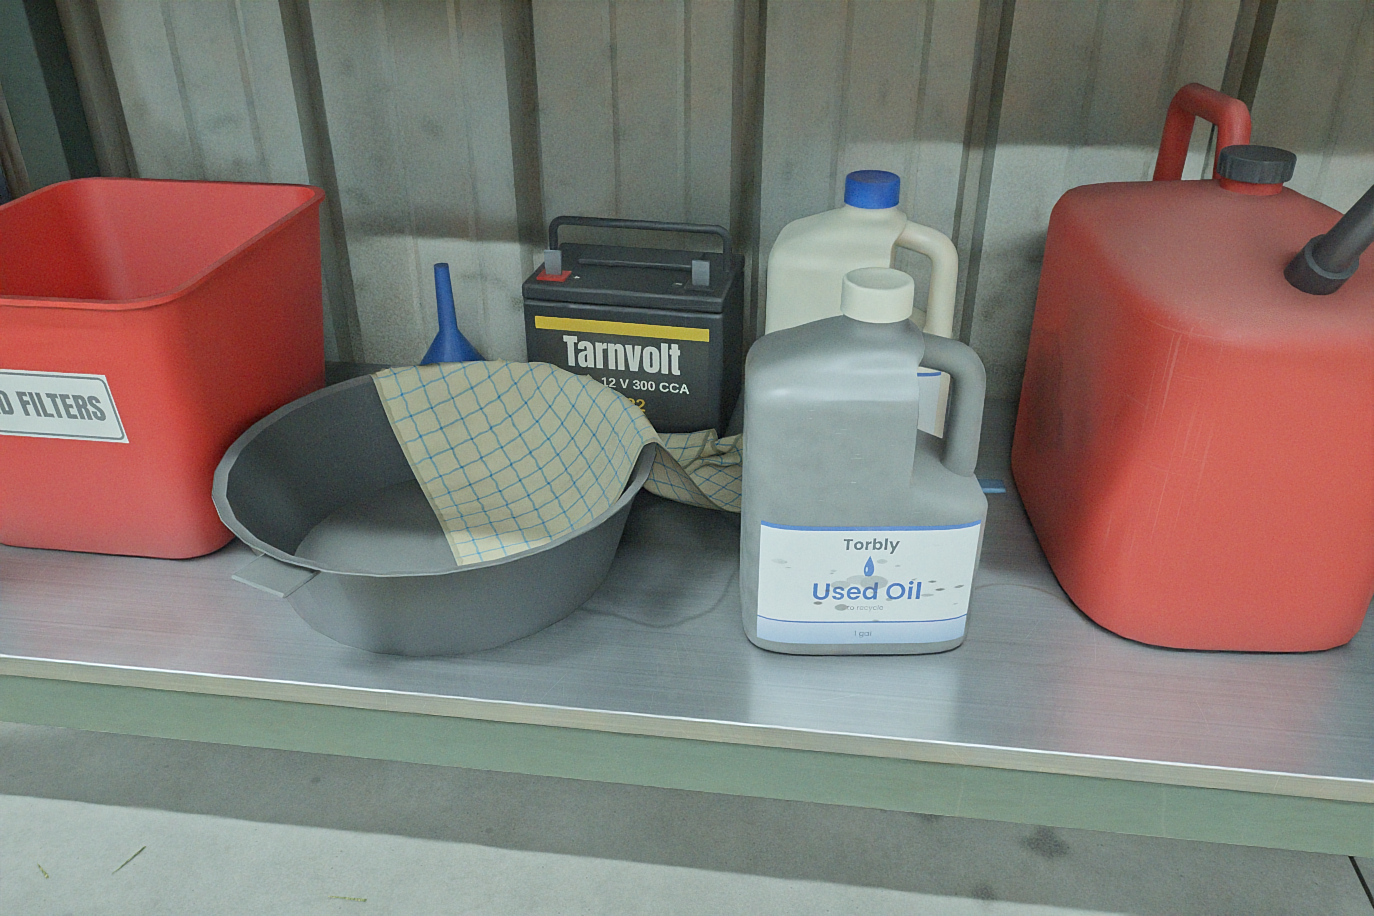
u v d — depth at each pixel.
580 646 0.822
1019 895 0.868
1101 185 0.929
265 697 0.798
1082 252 0.839
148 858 0.900
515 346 1.258
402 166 1.175
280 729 0.815
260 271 0.921
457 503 0.989
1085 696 0.774
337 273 1.261
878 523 0.752
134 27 1.137
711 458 1.042
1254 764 0.717
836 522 0.751
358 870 0.890
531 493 0.988
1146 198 0.845
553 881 0.880
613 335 1.053
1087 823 0.755
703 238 1.167
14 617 0.853
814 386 0.712
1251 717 0.755
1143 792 0.735
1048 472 0.910
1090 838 0.918
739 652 0.816
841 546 0.760
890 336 0.723
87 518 0.903
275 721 0.812
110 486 0.879
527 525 0.957
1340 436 0.720
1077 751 0.727
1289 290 0.714
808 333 0.754
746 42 1.083
